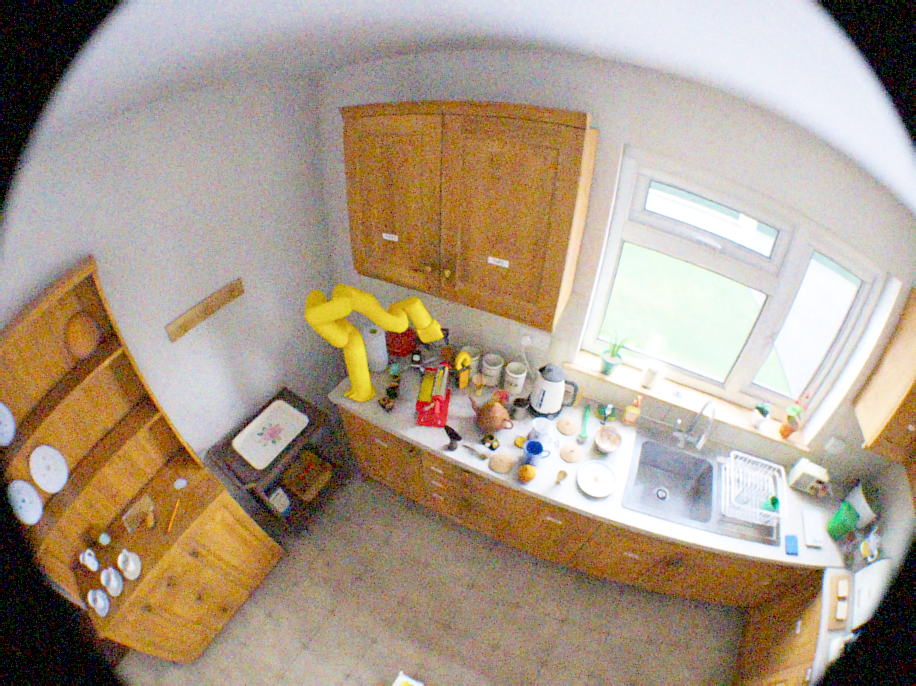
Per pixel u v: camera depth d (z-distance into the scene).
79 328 0.699
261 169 1.376
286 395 1.910
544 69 1.012
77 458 0.702
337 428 2.613
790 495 1.147
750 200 1.000
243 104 1.102
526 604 1.634
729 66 0.470
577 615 1.553
